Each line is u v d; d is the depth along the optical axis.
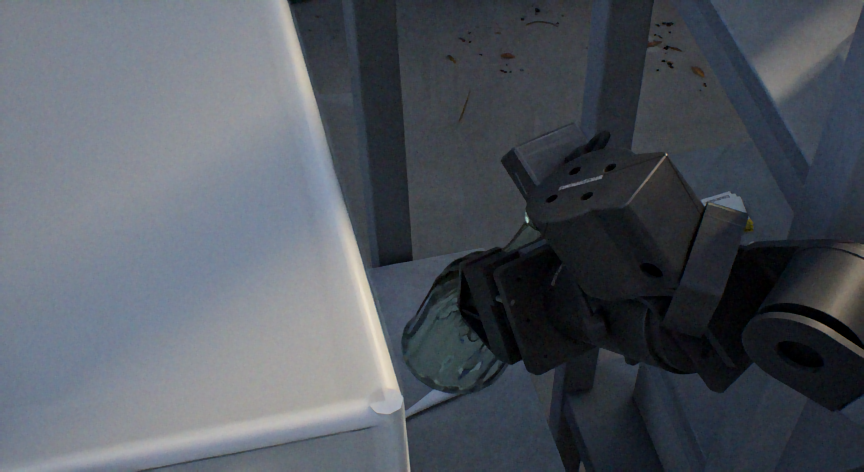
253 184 0.528
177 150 0.541
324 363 0.474
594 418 1.439
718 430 1.005
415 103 2.454
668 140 2.382
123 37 0.586
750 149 1.188
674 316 0.635
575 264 0.643
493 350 0.772
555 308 0.728
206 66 0.572
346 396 0.465
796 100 0.714
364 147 1.123
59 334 0.484
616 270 0.635
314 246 0.507
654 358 0.666
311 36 2.577
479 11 2.613
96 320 0.487
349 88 2.483
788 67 0.730
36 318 0.488
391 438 0.475
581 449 1.446
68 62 0.576
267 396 0.465
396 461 0.493
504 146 2.381
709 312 0.627
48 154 0.541
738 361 0.649
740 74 0.749
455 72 2.504
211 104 0.557
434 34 2.573
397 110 1.074
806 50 0.739
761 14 0.758
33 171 0.536
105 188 0.529
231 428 0.457
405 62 2.524
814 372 0.609
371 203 1.181
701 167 1.176
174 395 0.466
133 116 0.554
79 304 0.492
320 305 0.490
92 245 0.510
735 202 1.142
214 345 0.479
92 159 0.539
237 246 0.508
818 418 1.009
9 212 0.522
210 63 0.573
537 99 2.454
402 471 0.503
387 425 0.467
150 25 0.590
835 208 0.660
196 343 0.480
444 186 2.324
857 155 0.623
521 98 2.457
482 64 2.516
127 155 0.540
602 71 1.022
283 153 0.538
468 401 1.140
